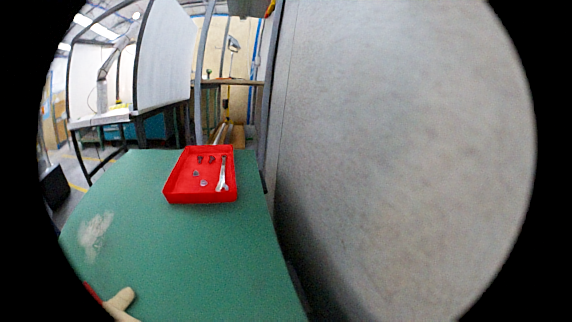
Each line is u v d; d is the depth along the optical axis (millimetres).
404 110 106
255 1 677
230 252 165
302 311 88
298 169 362
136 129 493
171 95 807
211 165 381
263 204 280
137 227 134
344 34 169
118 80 750
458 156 55
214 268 132
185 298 70
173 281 86
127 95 901
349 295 128
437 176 73
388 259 98
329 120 233
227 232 200
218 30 1601
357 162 172
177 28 583
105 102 365
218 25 1557
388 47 106
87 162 644
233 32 1694
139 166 290
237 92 2155
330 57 215
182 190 262
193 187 281
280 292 116
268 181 757
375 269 109
